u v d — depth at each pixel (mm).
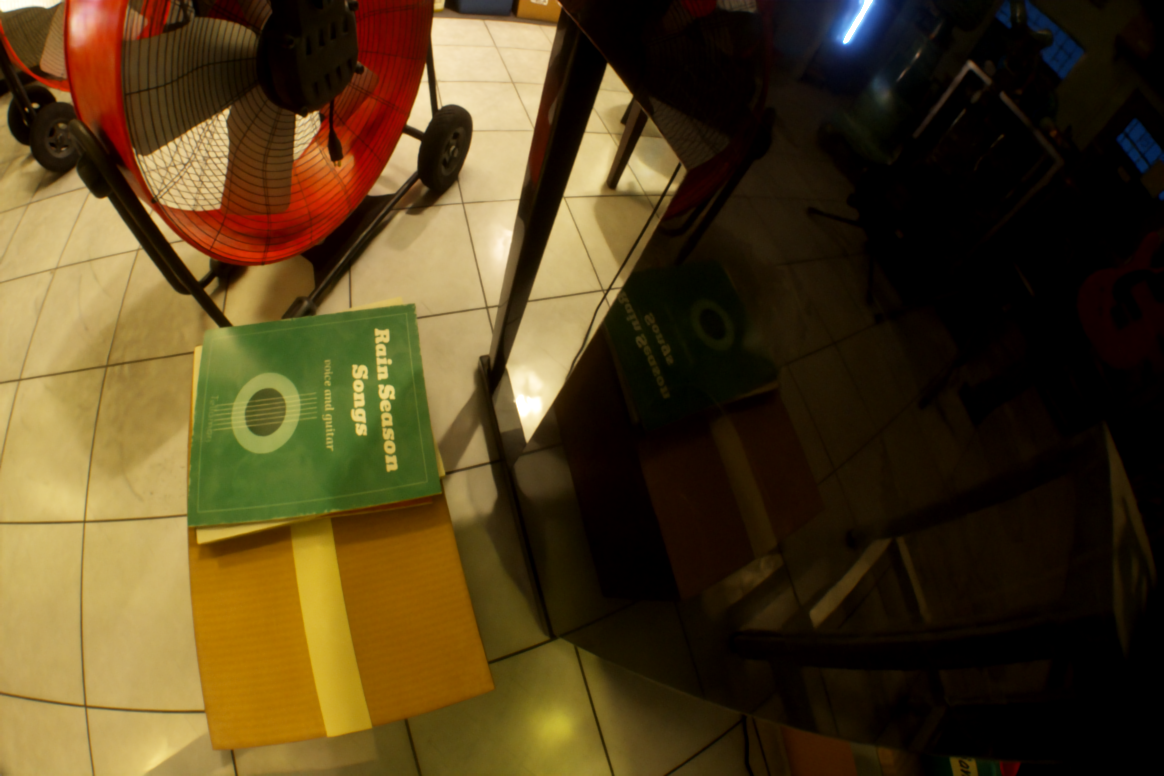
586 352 316
